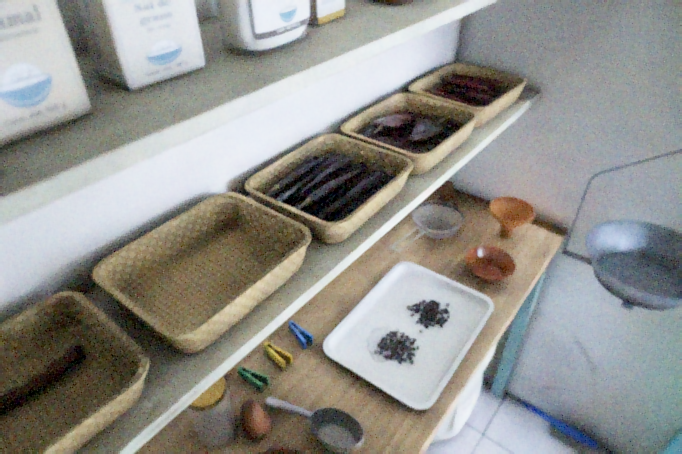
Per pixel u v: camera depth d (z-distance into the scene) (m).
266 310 0.662
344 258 0.747
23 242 0.599
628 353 1.502
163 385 0.569
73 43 0.557
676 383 1.448
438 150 0.914
